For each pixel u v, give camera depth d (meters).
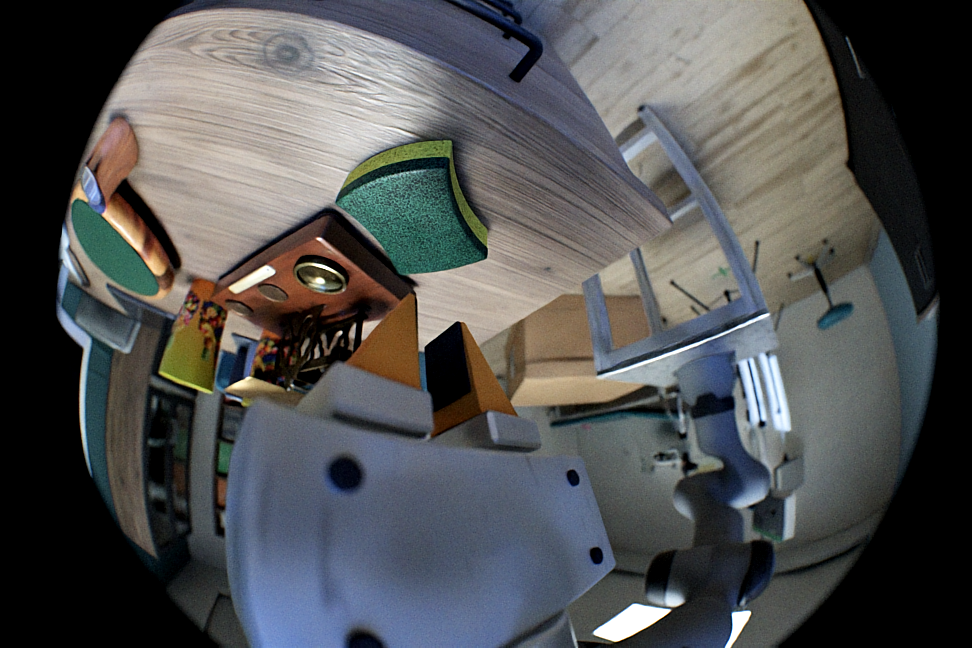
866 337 1.217
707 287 1.757
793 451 1.664
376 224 0.161
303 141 0.129
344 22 0.078
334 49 0.087
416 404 0.067
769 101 0.571
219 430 1.628
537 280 0.273
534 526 0.060
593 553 0.067
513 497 0.062
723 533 0.321
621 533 2.986
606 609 1.666
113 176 0.055
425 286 0.278
